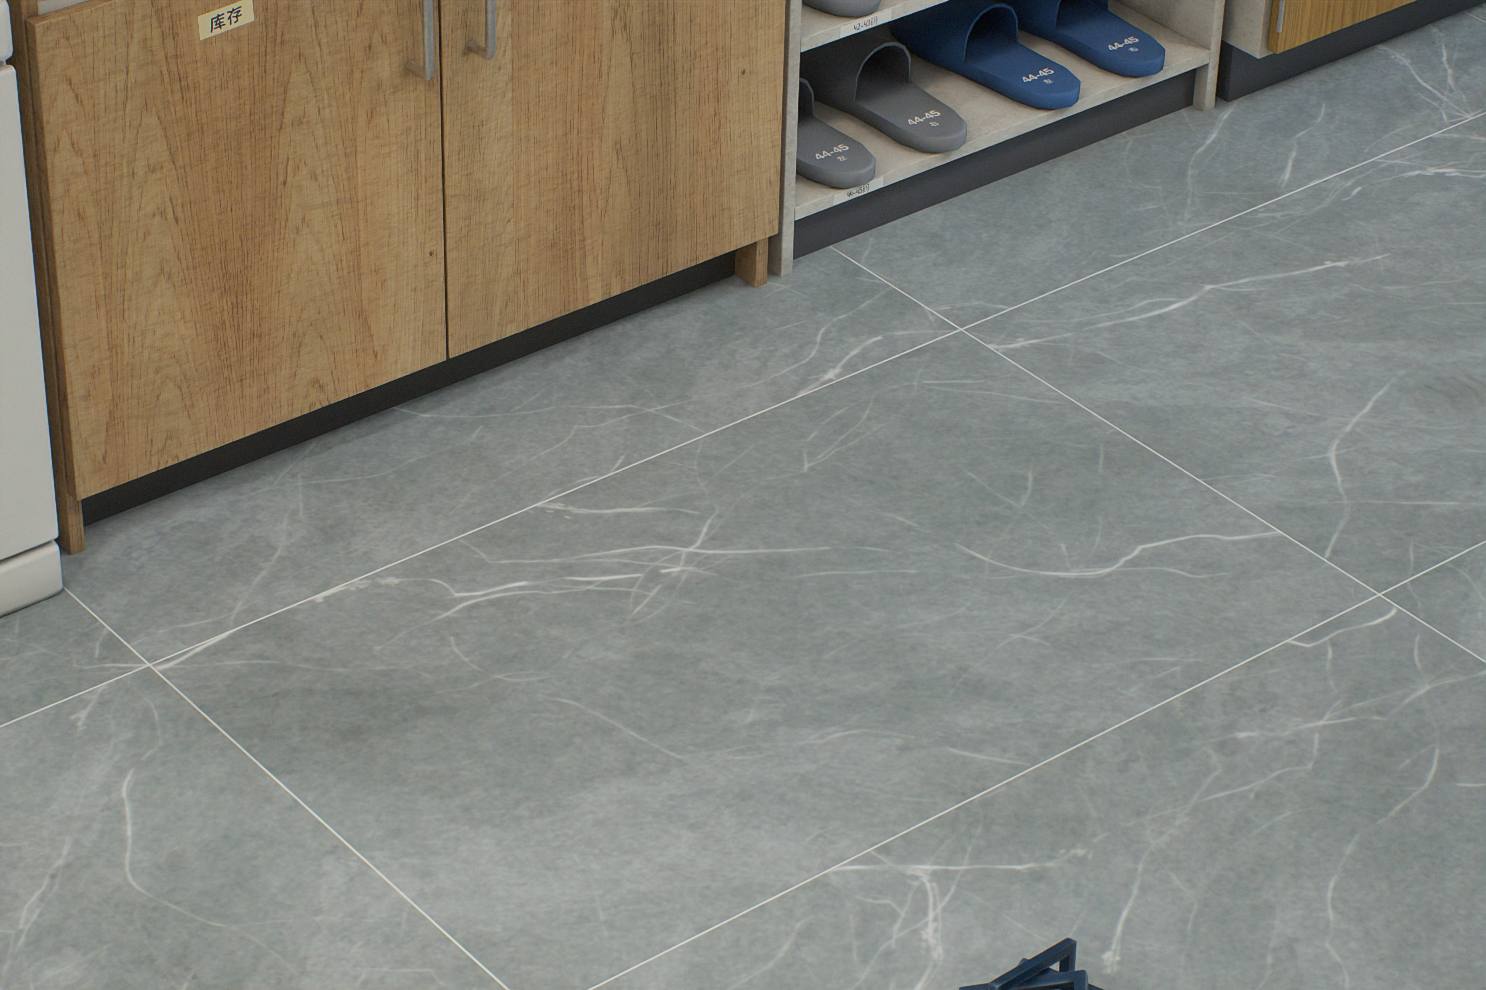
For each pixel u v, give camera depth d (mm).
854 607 3592
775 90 3930
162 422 3607
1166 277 4112
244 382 3649
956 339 3997
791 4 3917
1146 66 4313
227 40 3449
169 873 3246
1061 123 4307
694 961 3167
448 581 3612
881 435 3840
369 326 3719
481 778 3364
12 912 3199
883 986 3146
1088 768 3395
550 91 3730
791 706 3461
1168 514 3733
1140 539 3696
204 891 3228
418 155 3659
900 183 4180
